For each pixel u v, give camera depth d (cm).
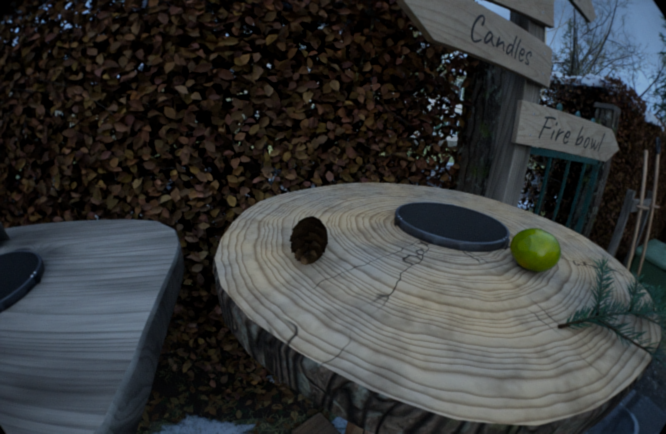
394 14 73.1
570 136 66.8
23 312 19.8
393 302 23.2
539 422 11.7
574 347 17.0
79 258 31.9
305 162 83.9
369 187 62.6
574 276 27.5
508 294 24.4
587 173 135.0
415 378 15.7
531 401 13.2
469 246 33.1
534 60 56.3
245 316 20.6
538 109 62.7
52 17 45.6
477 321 20.8
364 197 54.3
